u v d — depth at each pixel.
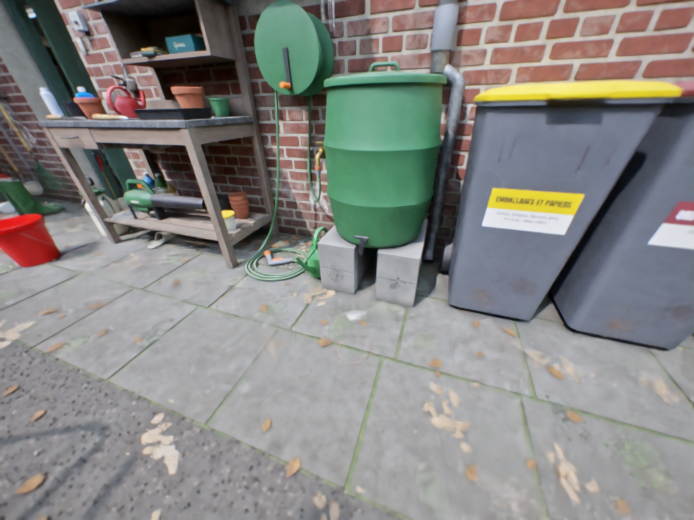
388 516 0.635
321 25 1.219
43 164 2.677
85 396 0.917
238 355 1.054
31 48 2.207
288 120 1.568
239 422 0.829
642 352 1.032
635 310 0.962
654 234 0.813
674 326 0.947
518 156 0.819
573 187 0.816
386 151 0.925
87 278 1.559
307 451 0.756
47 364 1.037
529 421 0.817
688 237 0.788
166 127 1.219
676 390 0.895
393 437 0.784
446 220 1.557
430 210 1.558
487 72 1.148
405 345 1.083
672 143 0.712
